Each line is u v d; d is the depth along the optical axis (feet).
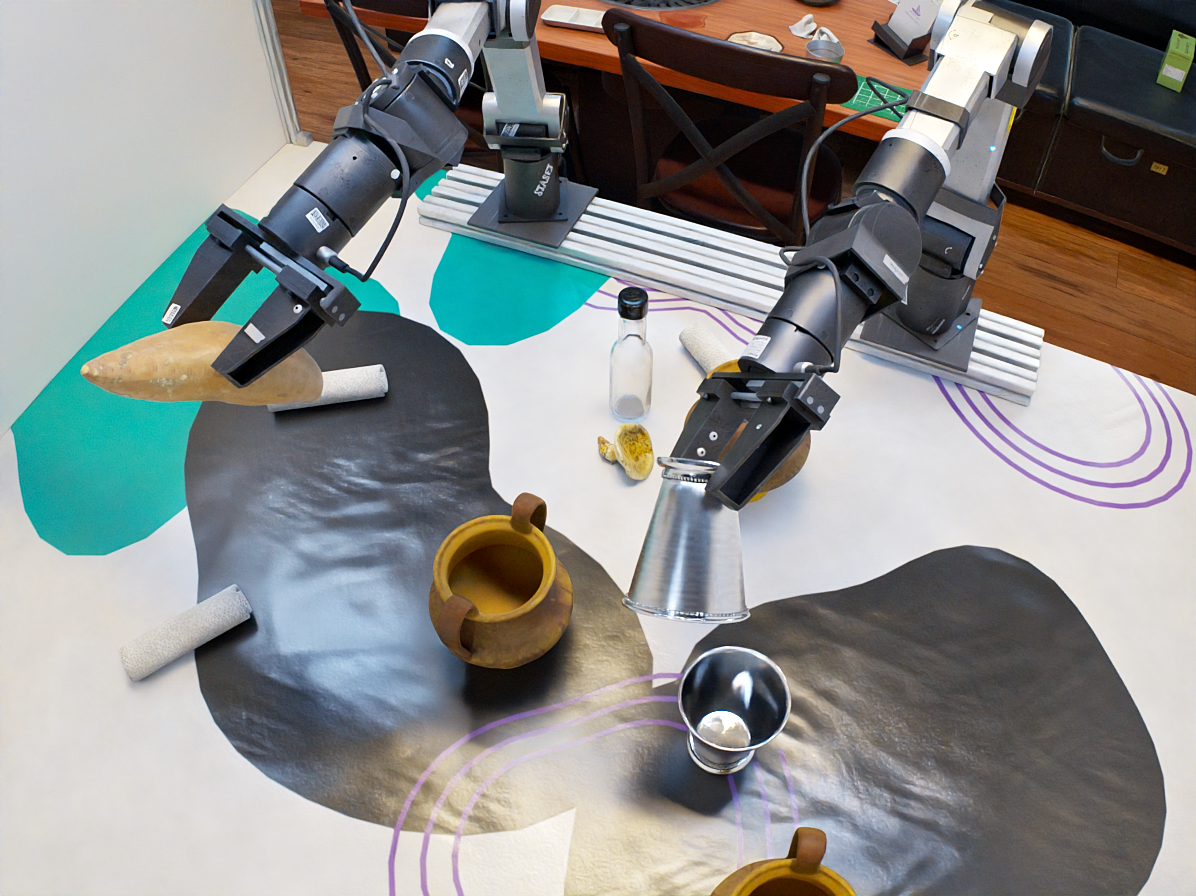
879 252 2.093
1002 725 2.658
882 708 2.711
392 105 2.029
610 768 2.624
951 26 2.285
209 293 2.075
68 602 2.955
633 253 3.797
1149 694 2.687
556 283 3.840
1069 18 8.657
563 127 3.564
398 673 2.811
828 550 3.051
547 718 2.720
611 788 2.588
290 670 2.816
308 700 2.755
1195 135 7.146
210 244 2.101
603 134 8.076
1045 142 7.997
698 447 2.247
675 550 2.041
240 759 2.636
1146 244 8.489
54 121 3.138
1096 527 3.076
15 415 3.445
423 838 2.502
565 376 3.529
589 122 8.041
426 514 3.163
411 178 2.140
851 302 2.122
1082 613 2.876
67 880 2.381
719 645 2.854
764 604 2.937
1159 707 2.657
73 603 2.953
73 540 3.108
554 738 2.682
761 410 2.035
